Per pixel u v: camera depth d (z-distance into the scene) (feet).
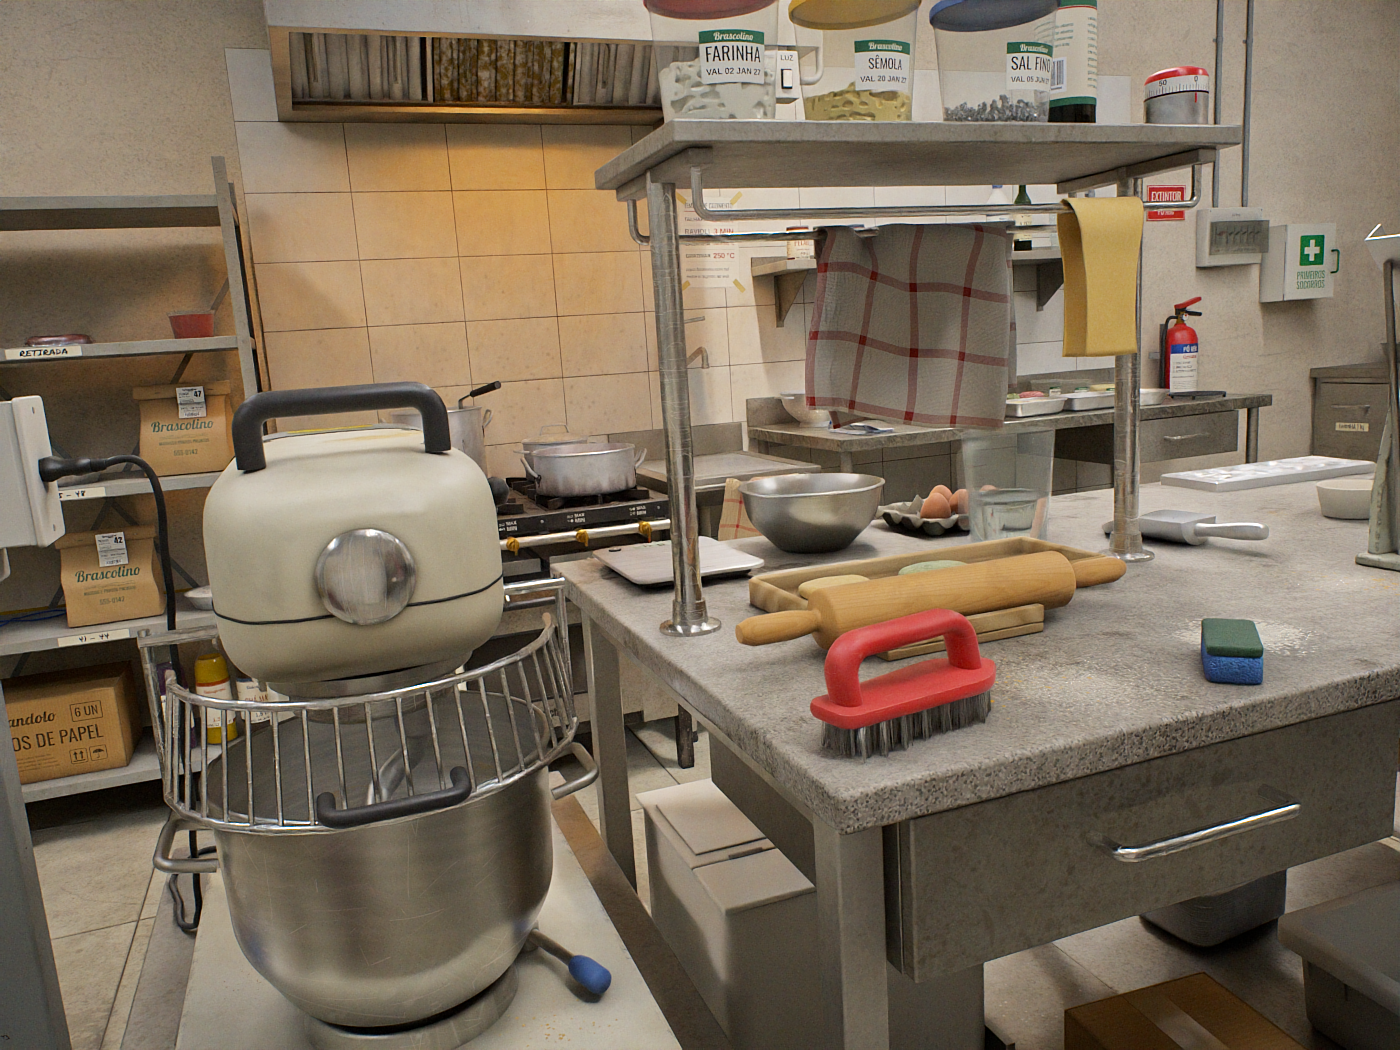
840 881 2.408
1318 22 14.243
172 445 8.943
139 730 9.804
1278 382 14.963
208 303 9.995
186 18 9.584
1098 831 2.546
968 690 2.428
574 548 9.843
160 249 9.787
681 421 3.317
